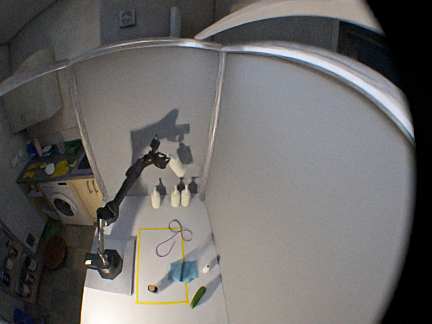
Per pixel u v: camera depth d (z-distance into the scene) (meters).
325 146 0.174
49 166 1.157
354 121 0.087
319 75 0.148
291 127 0.278
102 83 0.657
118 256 0.833
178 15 0.783
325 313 0.091
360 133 0.077
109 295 0.656
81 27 0.753
